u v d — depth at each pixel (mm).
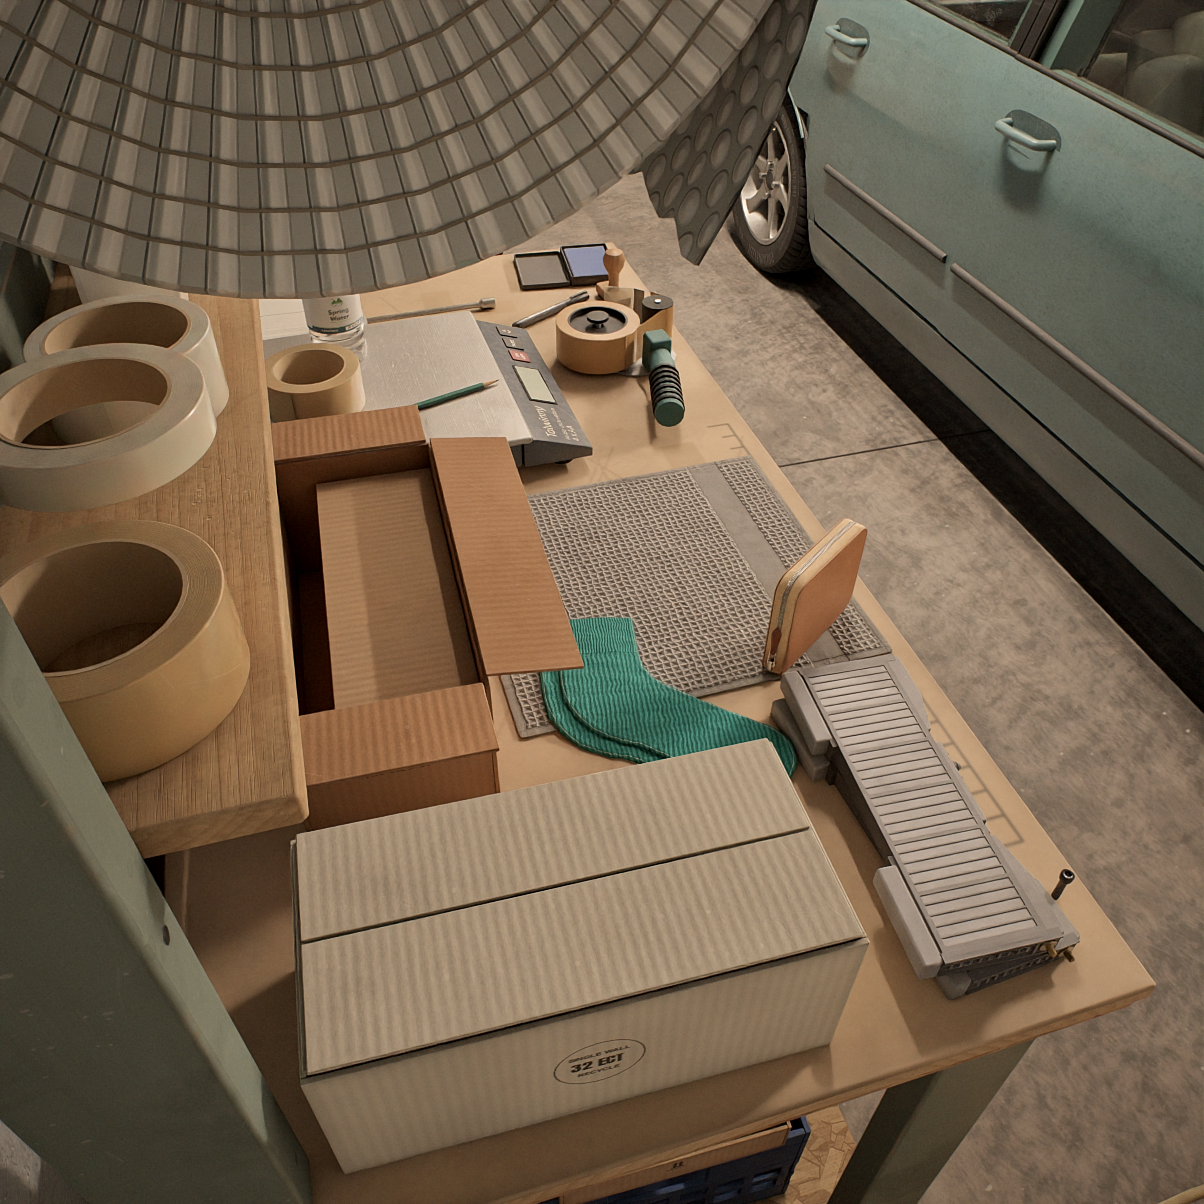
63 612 431
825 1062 643
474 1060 531
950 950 659
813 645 918
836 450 2668
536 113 273
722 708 859
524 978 535
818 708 815
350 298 1123
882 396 2873
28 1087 391
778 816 613
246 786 387
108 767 381
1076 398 2060
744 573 991
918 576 2294
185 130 251
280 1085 629
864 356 3043
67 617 434
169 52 238
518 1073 556
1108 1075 1469
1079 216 1941
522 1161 598
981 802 794
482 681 715
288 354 1100
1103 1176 1367
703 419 1203
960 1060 659
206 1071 423
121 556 427
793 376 2951
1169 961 1602
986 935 668
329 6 242
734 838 601
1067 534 2412
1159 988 1569
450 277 1484
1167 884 1707
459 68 260
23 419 475
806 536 1036
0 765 278
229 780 389
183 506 517
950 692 2031
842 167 2761
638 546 1021
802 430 2738
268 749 400
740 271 3475
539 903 568
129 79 240
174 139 251
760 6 271
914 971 689
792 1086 631
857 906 726
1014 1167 1376
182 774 391
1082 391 2037
